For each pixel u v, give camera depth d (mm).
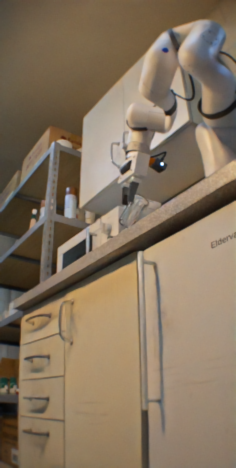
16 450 1819
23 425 1300
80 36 2082
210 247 732
